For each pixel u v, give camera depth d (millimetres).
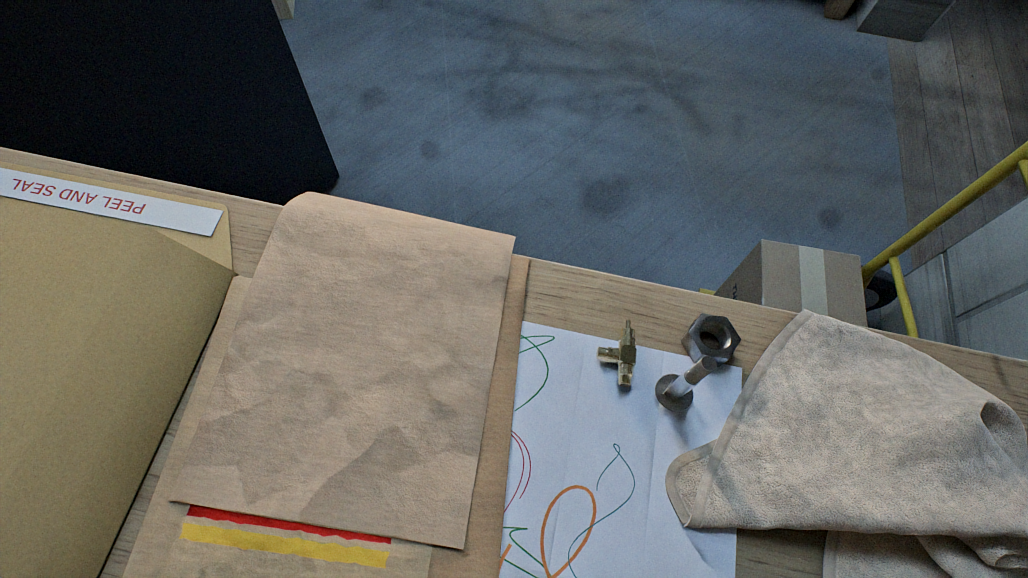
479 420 341
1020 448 331
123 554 306
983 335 1059
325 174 1422
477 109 1629
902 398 340
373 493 321
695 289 1403
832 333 370
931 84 1744
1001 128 1675
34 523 280
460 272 383
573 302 382
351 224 400
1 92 722
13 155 416
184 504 316
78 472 297
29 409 289
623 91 1681
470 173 1529
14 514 274
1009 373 372
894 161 1605
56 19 732
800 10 1868
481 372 354
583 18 1811
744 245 1464
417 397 345
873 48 1803
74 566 291
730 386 360
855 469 321
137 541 308
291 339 359
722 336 367
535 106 1642
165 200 401
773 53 1776
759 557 318
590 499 327
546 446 339
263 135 1164
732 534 322
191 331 350
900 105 1701
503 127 1603
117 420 313
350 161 1531
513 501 325
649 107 1658
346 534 312
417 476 325
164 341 337
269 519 314
